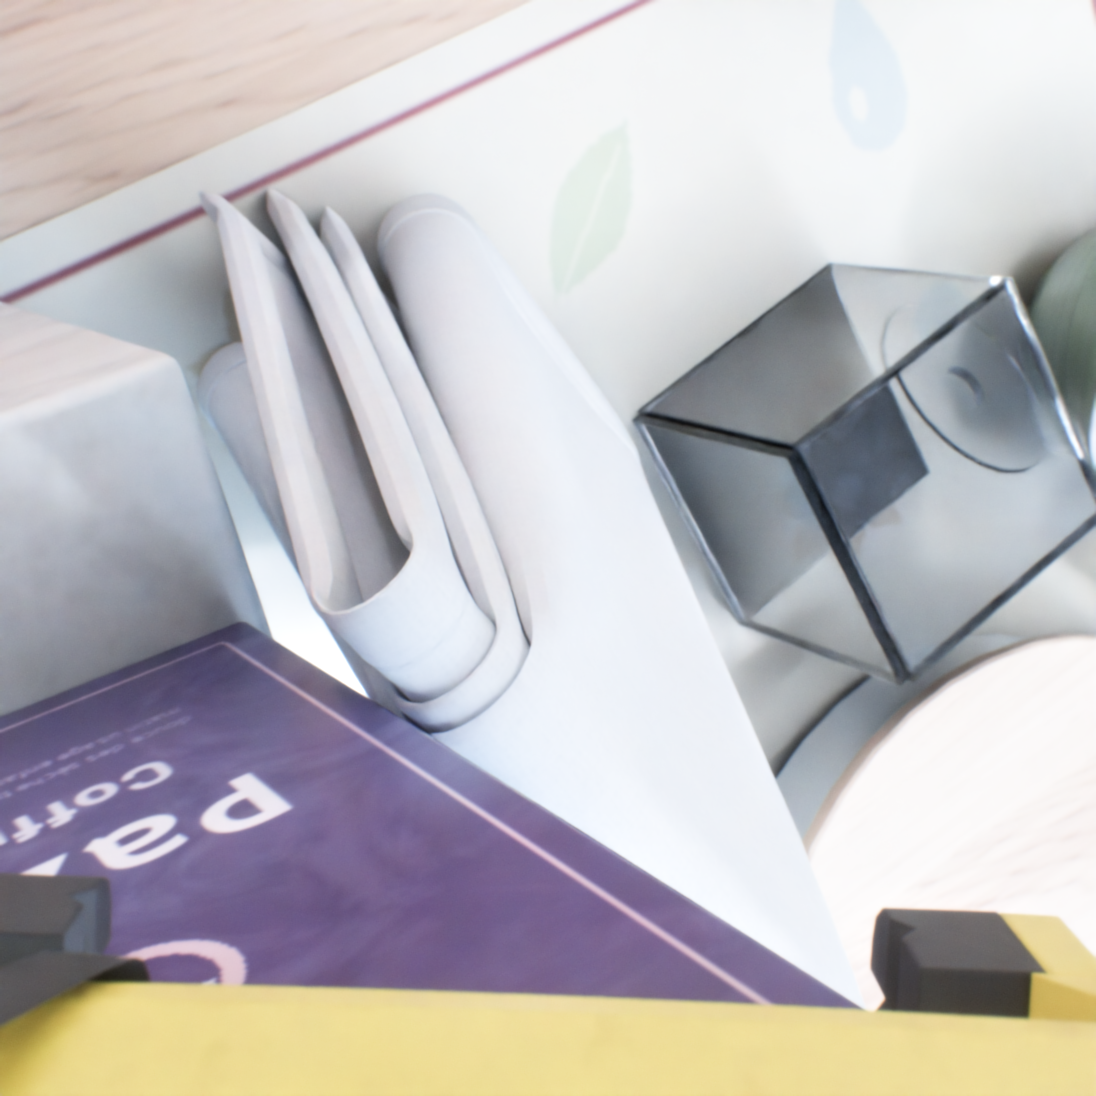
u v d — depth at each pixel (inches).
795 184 21.84
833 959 13.16
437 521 11.22
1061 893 23.29
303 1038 4.00
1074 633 25.17
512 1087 3.83
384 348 15.60
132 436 12.15
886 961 6.18
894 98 22.30
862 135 22.18
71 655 12.20
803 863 14.00
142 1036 3.98
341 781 9.92
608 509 17.01
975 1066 4.07
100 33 17.84
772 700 22.97
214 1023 4.06
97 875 9.56
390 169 19.42
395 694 11.15
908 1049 4.13
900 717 21.73
